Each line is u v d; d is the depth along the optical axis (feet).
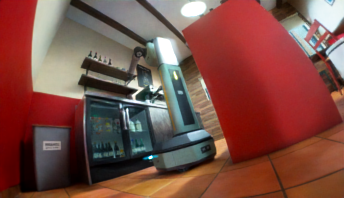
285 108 1.499
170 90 3.219
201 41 2.555
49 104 3.287
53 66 3.767
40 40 2.171
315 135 1.175
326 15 4.233
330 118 1.063
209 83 2.313
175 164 2.390
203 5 7.252
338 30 2.366
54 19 2.753
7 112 1.087
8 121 1.136
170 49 4.163
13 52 0.962
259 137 1.668
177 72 3.690
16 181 1.223
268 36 1.741
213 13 2.474
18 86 1.462
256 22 1.883
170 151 2.498
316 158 0.712
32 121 2.572
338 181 0.349
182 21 8.274
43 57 3.242
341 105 1.568
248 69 1.917
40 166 1.868
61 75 4.030
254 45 1.886
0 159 0.783
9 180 0.941
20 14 0.780
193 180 1.672
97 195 1.555
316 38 5.914
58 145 2.503
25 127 2.246
